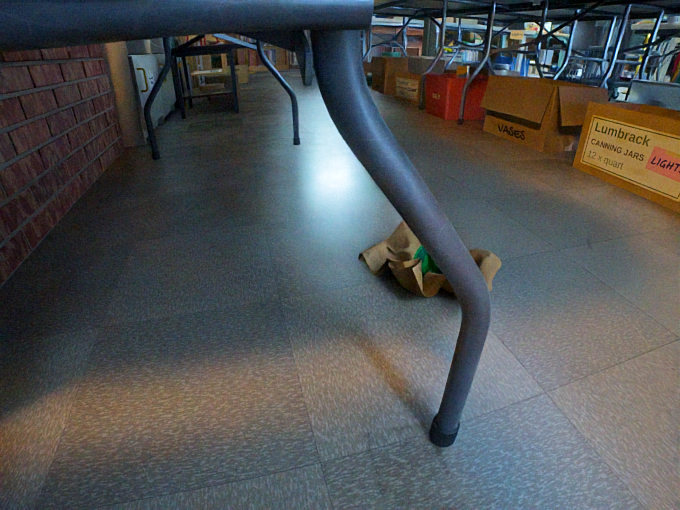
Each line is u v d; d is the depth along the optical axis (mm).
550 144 1468
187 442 391
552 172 1237
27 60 806
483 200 995
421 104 2296
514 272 688
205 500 336
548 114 1398
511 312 587
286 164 1271
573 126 1459
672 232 843
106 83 1364
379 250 689
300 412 432
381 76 2999
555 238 808
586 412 415
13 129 738
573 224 873
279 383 470
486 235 818
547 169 1266
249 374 482
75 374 468
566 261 721
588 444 378
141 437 393
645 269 693
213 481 353
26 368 472
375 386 466
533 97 1426
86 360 491
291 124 1882
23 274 685
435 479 357
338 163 1274
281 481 357
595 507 318
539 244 783
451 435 372
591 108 1173
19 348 505
